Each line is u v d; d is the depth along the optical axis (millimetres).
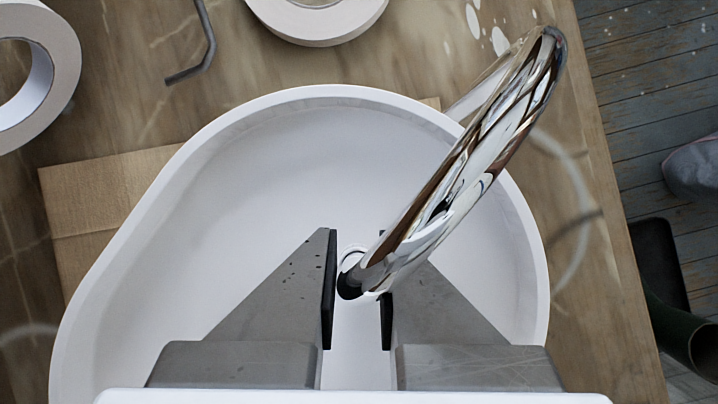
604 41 1232
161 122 364
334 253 115
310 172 151
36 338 374
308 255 111
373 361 154
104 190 362
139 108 363
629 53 1232
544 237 362
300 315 91
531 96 79
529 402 61
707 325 989
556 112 357
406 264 84
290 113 150
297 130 151
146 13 360
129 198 362
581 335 365
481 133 77
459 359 78
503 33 355
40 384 375
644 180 1247
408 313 92
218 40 360
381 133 150
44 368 375
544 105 81
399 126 150
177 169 137
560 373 367
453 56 357
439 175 79
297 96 136
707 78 1232
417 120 142
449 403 60
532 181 360
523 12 354
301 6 339
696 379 1104
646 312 365
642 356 365
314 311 92
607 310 364
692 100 1235
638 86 1236
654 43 1230
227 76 361
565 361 366
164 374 74
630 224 1227
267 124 151
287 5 339
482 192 79
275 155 151
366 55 358
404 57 358
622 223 360
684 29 1227
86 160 361
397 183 151
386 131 150
